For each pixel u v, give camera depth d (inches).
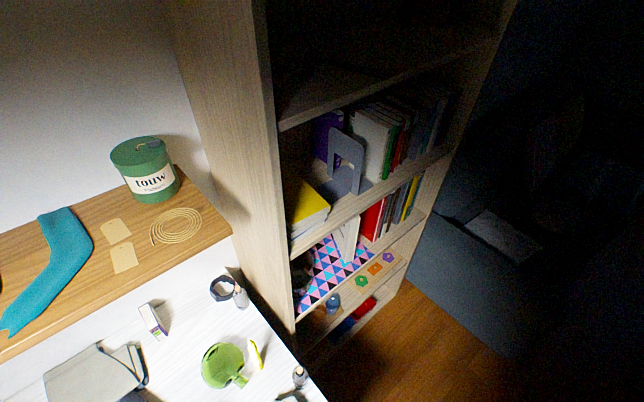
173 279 35.24
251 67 14.94
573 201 72.31
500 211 69.17
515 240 59.40
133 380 29.41
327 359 59.19
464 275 54.74
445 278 58.61
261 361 30.39
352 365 61.37
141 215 22.67
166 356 32.08
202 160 28.93
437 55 25.68
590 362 63.13
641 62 91.50
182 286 36.95
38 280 18.44
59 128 20.19
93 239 21.00
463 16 32.28
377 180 34.21
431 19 31.55
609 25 93.81
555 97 78.56
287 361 32.09
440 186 45.13
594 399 58.41
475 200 71.53
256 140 18.52
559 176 78.69
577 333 67.33
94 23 18.47
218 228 22.02
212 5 14.97
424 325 67.57
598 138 86.98
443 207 59.65
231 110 19.24
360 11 31.11
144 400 28.10
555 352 64.33
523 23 61.24
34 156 20.13
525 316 48.76
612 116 103.12
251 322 34.88
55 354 30.06
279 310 36.31
